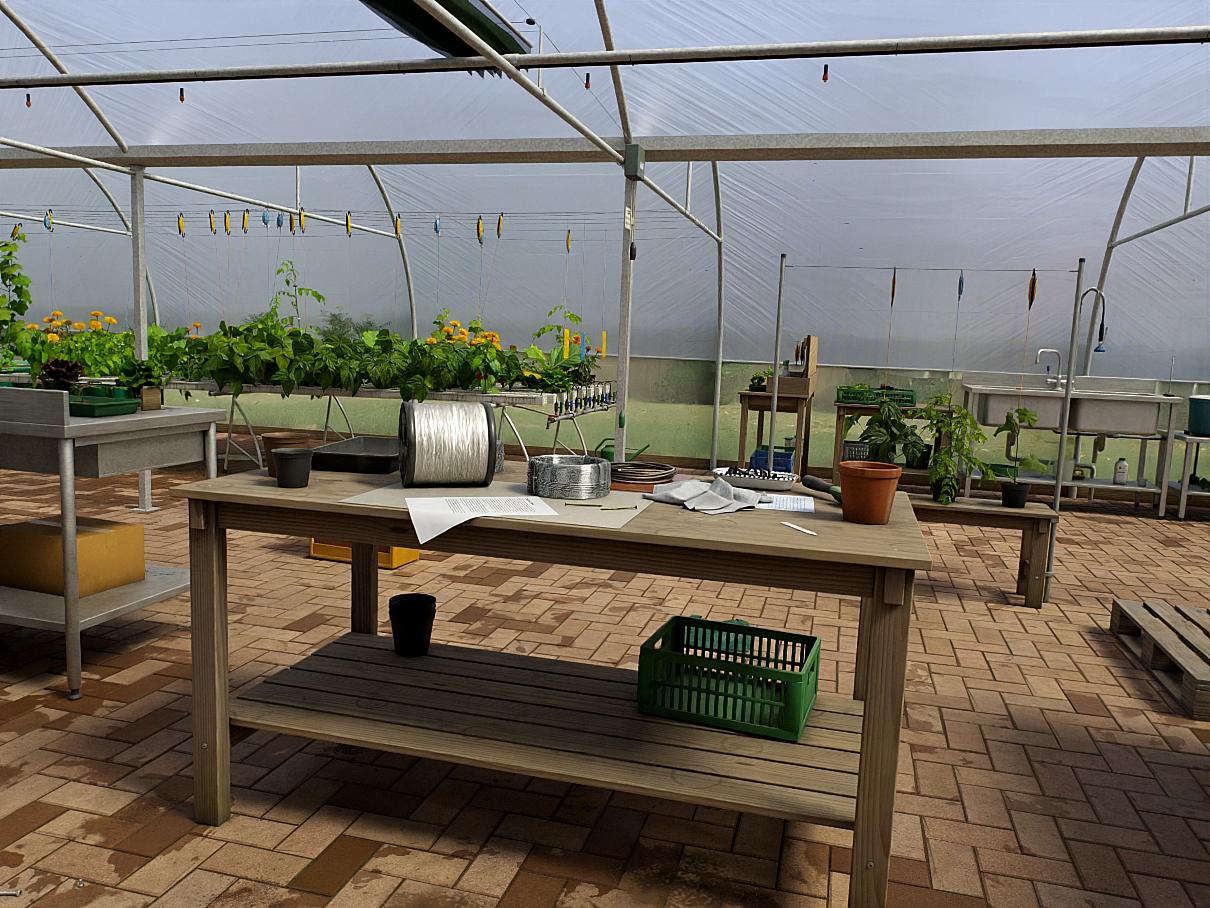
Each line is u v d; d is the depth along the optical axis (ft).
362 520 6.386
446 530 6.225
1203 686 9.758
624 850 6.894
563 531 5.867
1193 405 21.990
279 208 22.000
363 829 7.040
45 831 6.841
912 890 6.528
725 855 6.880
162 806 7.264
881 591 5.475
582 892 6.348
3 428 8.913
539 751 6.653
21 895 6.070
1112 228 22.628
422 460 6.803
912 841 7.183
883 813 5.627
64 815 7.073
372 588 9.040
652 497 6.845
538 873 6.575
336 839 6.907
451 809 7.385
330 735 6.807
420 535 6.050
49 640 10.849
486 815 7.313
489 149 15.456
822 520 6.361
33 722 8.661
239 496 6.478
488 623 12.139
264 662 10.444
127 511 18.273
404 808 7.375
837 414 23.871
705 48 9.190
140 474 18.366
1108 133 13.032
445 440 6.832
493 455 6.954
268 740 8.485
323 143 16.245
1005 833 7.358
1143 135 12.921
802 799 6.104
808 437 25.769
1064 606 14.073
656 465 8.152
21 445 9.623
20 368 25.292
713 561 5.762
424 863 6.627
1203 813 7.805
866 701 5.576
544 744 6.770
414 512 6.119
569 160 15.399
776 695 7.807
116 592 10.203
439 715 7.206
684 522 6.099
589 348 22.888
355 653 8.501
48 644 10.716
